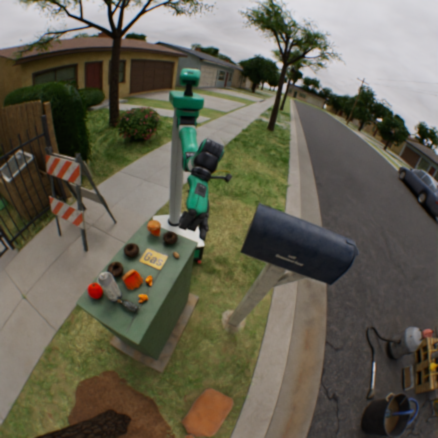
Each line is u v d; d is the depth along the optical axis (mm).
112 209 2404
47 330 1143
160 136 4447
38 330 1102
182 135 1035
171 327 1347
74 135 2255
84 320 1355
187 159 861
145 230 1105
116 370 1132
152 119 3857
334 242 730
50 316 1247
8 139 2090
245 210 2895
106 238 2048
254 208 2973
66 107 1896
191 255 1056
